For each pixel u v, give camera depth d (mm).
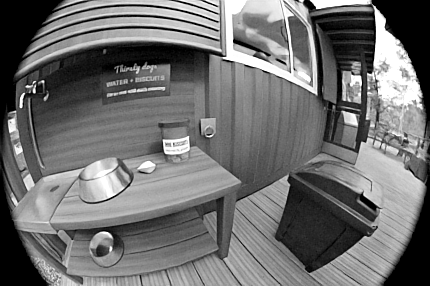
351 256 262
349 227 199
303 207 412
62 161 290
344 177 276
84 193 195
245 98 697
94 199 203
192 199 268
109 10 131
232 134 725
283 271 370
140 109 441
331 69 1080
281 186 1057
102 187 222
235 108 672
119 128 418
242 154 821
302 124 1140
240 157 804
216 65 539
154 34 272
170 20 275
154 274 368
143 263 328
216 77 562
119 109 396
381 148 2064
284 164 1149
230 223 385
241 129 737
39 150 190
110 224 183
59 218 114
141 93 421
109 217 181
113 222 186
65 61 181
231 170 808
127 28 210
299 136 1186
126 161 442
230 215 367
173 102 500
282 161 1124
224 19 376
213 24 369
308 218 384
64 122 265
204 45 383
